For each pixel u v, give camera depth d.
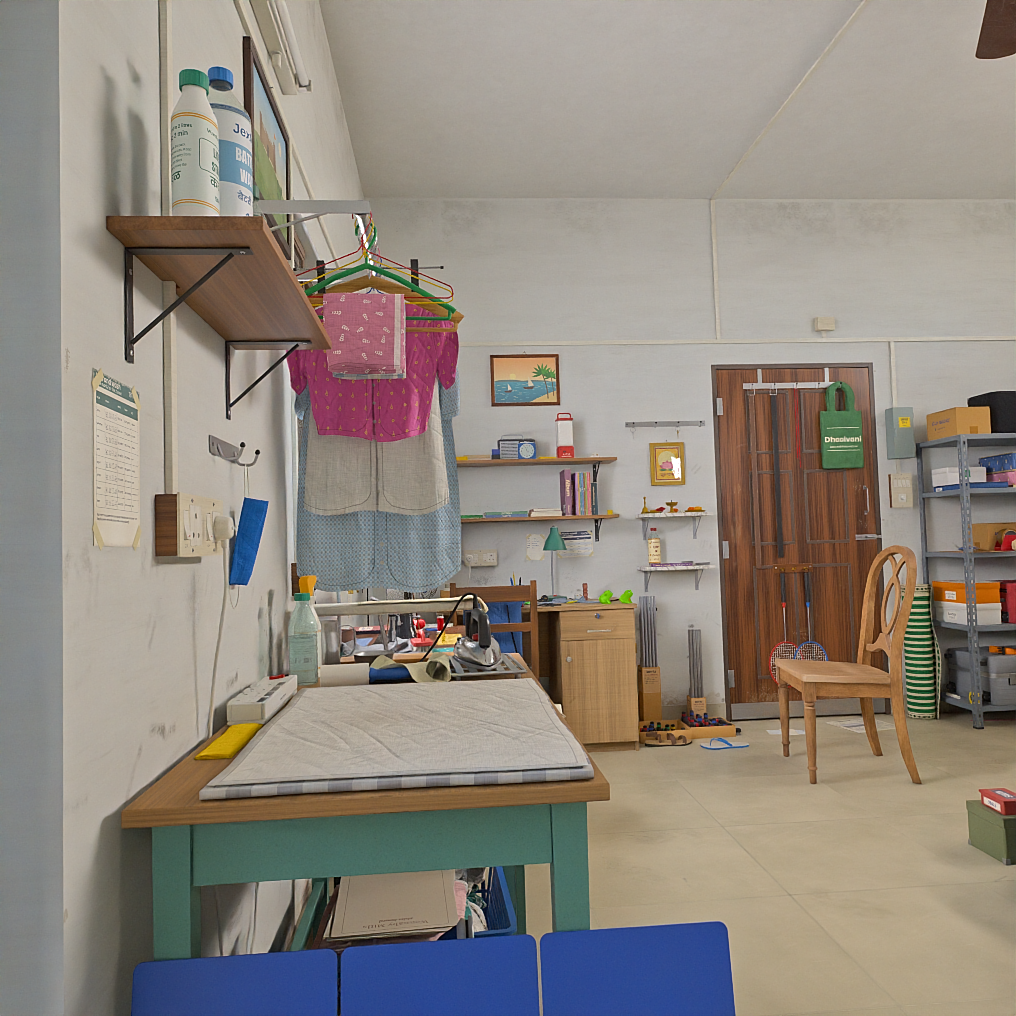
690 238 4.933
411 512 2.096
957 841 2.872
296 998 0.996
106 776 0.984
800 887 2.535
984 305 5.066
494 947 1.024
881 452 4.965
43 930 0.865
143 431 1.136
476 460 4.541
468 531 4.737
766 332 4.943
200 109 1.062
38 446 0.889
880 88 3.786
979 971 2.027
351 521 2.149
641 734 4.368
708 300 4.923
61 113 0.913
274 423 2.033
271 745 1.198
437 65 3.494
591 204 4.893
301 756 1.129
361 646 2.616
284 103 2.293
